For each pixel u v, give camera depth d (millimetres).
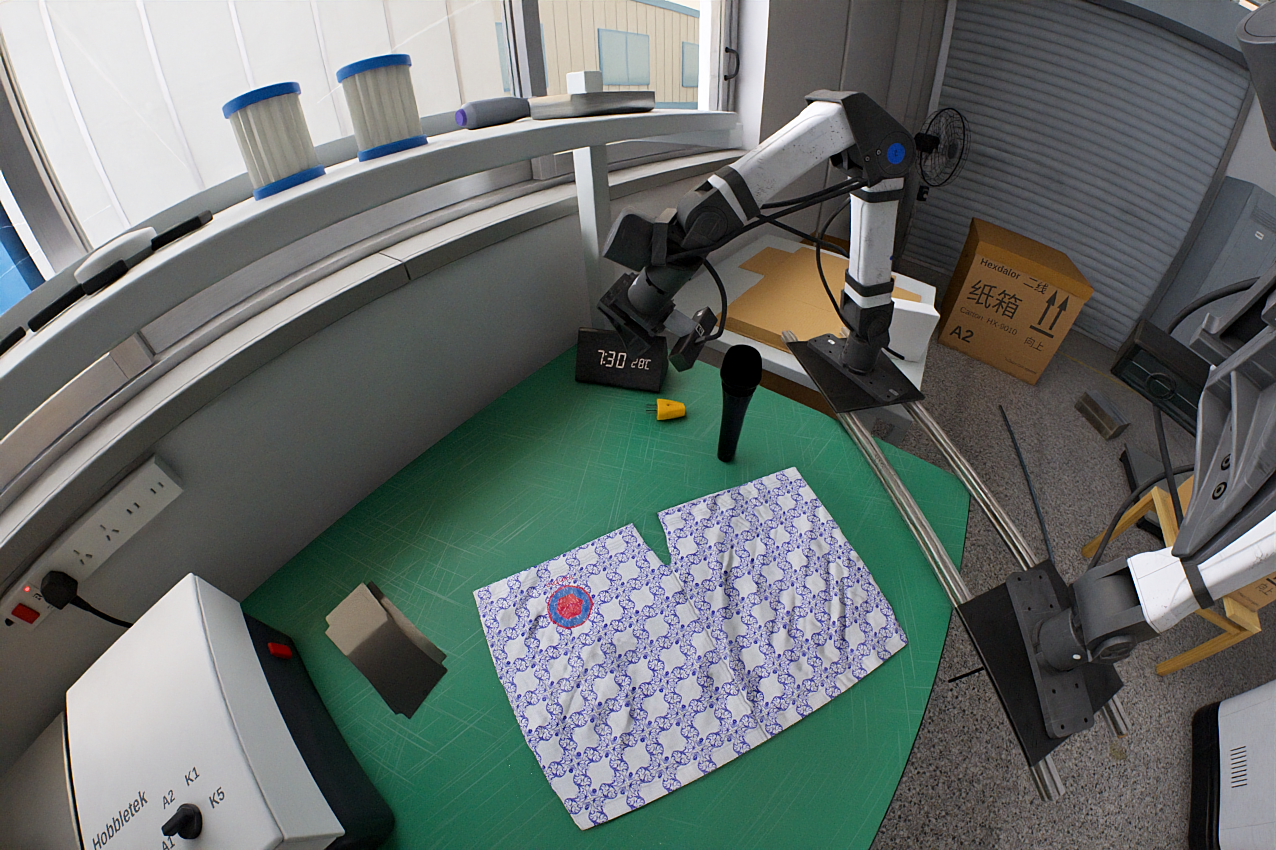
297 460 445
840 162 452
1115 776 510
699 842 237
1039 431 1613
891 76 2398
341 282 434
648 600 409
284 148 172
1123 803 440
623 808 259
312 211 138
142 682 156
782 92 1099
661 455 563
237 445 365
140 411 259
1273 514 91
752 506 493
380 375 515
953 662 927
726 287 1055
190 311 341
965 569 1148
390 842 216
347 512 489
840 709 313
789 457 553
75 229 179
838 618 375
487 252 579
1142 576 186
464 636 377
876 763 269
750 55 945
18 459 159
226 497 366
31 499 157
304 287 443
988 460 1500
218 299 369
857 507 486
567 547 461
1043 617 309
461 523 483
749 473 535
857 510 482
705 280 1088
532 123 275
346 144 301
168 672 170
